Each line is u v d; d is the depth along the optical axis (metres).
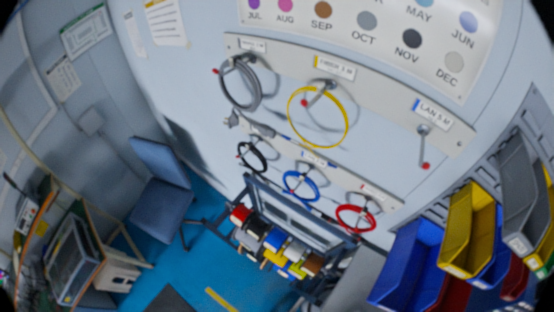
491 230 0.163
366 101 0.295
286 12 0.266
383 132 0.328
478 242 0.188
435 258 0.355
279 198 0.759
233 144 0.798
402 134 0.301
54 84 0.539
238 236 0.944
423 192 0.345
